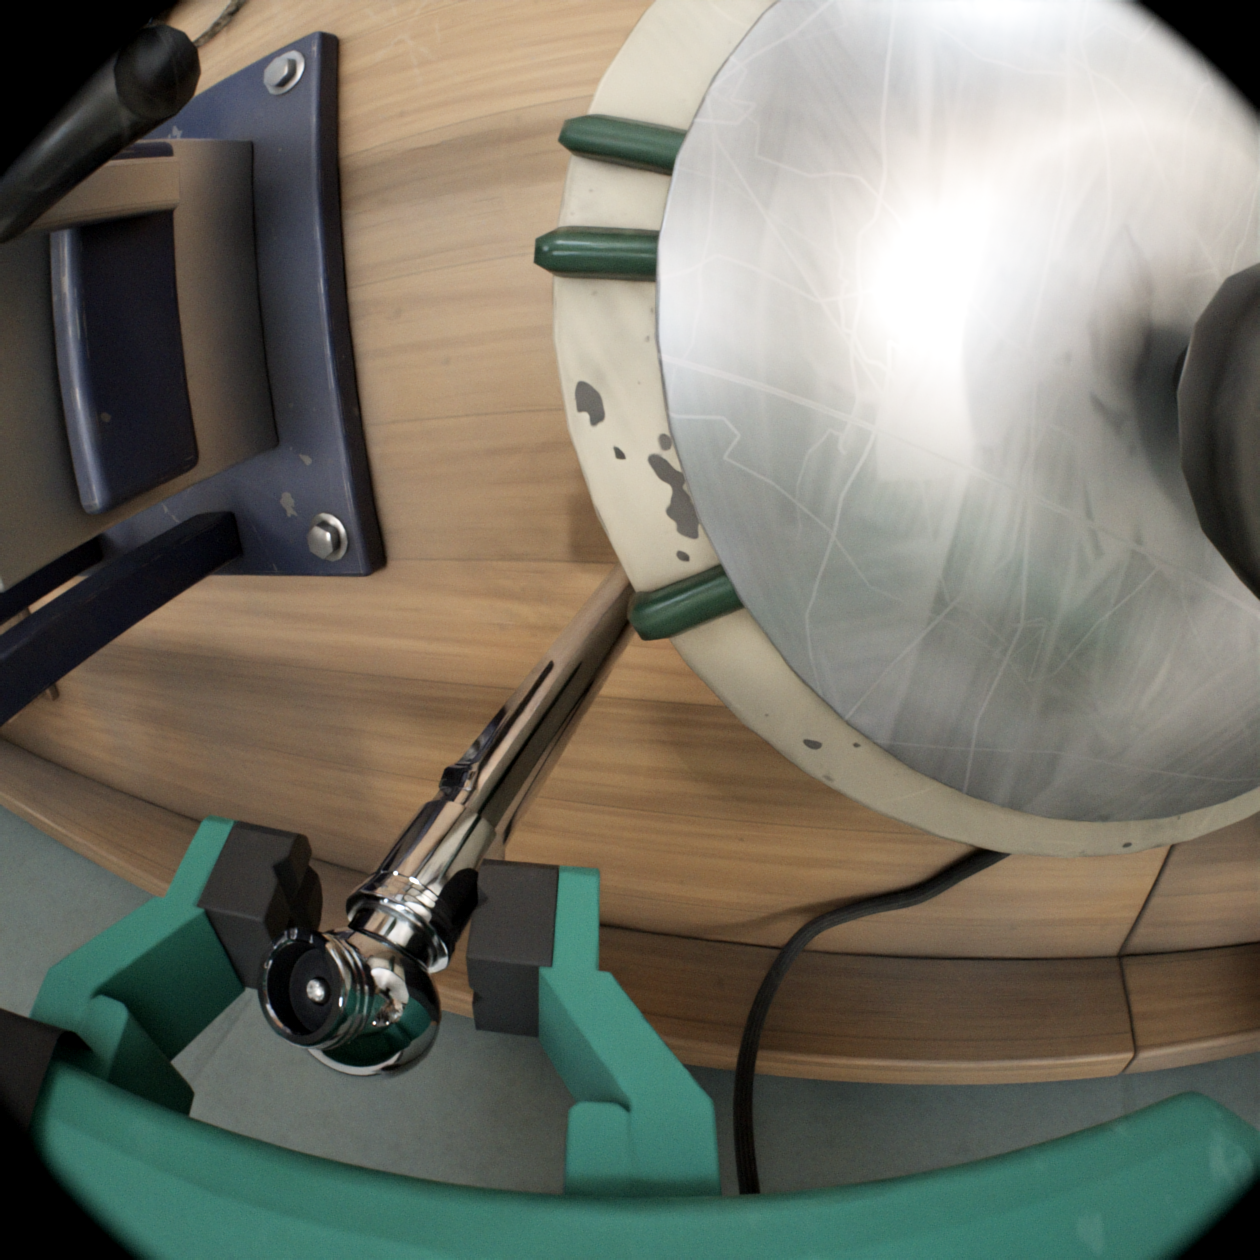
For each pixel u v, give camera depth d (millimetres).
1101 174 50
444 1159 250
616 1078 62
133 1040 53
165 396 165
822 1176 238
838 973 294
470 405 231
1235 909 245
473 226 201
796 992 288
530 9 159
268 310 215
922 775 98
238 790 369
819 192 62
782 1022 274
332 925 329
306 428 233
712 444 79
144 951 62
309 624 293
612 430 89
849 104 56
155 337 156
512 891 83
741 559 85
